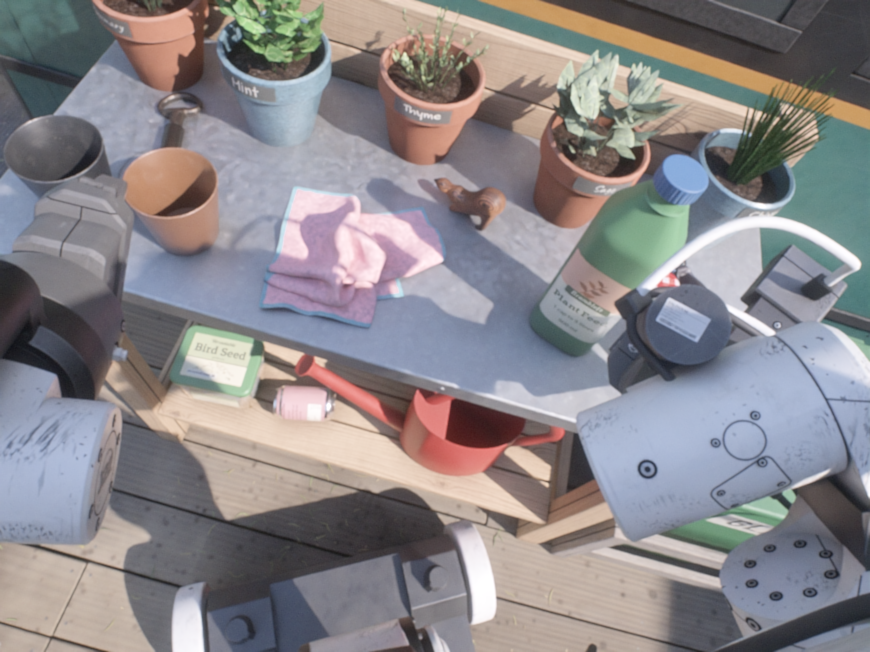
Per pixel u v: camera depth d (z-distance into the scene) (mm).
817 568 264
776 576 271
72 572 1146
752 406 233
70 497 233
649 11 702
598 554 1241
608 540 1063
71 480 234
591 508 949
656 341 244
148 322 1413
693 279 723
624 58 762
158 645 1115
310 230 663
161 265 614
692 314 240
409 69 642
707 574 1365
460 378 613
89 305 317
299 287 612
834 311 1088
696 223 715
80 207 366
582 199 663
